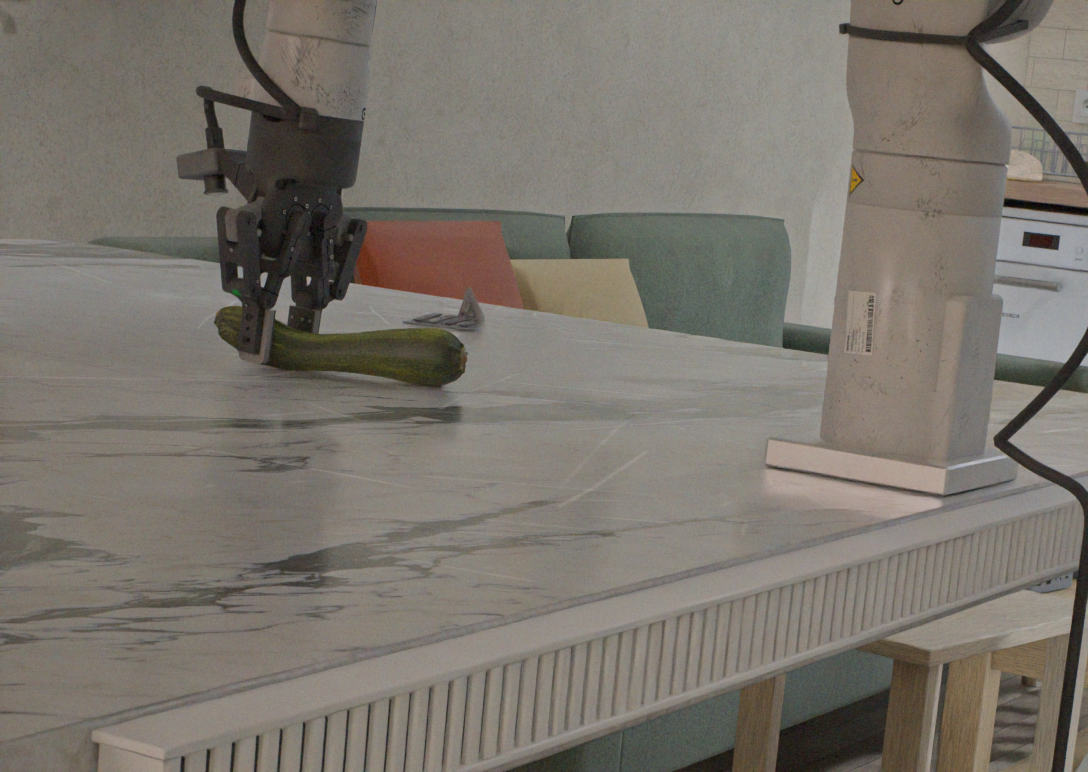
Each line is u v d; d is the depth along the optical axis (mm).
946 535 1308
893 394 1438
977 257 1433
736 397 1801
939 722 4315
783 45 5099
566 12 4361
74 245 2541
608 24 4490
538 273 3750
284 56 1630
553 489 1306
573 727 988
